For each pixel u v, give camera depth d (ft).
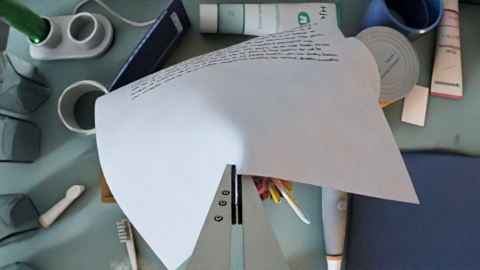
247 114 0.709
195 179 0.720
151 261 1.438
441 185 1.429
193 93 0.837
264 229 0.494
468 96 1.476
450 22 1.416
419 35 1.207
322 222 1.440
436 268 1.393
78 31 1.497
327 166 0.694
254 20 1.426
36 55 1.495
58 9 1.556
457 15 1.419
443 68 1.456
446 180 1.430
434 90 1.471
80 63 1.526
